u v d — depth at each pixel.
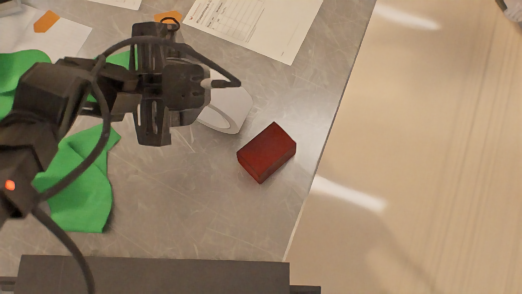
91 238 0.629
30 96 0.334
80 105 0.395
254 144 0.619
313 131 0.679
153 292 0.578
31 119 0.335
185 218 0.637
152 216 0.639
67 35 0.745
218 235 0.628
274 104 0.696
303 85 0.706
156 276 0.585
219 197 0.646
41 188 0.653
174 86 0.444
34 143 0.311
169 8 0.761
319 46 0.730
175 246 0.624
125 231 0.632
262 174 0.610
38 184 0.656
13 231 0.635
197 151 0.671
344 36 0.736
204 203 0.644
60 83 0.349
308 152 0.667
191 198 0.647
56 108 0.341
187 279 0.583
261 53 0.726
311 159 0.664
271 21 0.747
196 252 0.620
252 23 0.747
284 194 0.646
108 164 0.667
